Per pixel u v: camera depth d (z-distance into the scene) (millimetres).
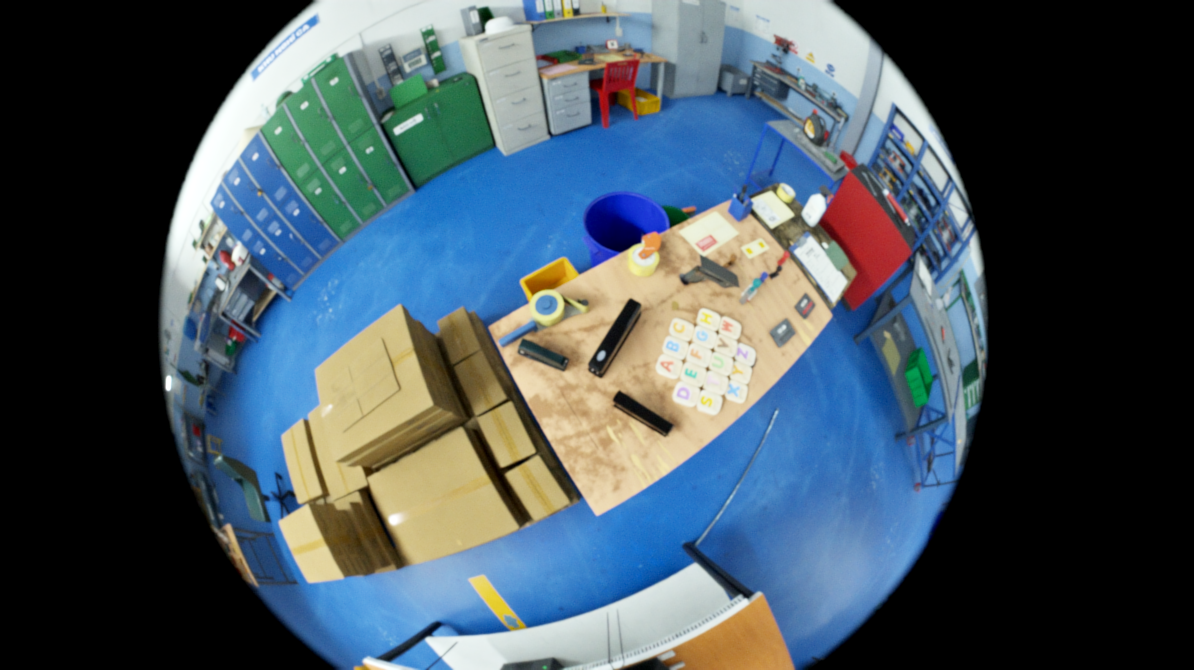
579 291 1077
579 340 1008
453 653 805
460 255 2132
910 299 919
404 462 1286
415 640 740
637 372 952
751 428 1512
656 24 2067
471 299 1976
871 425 1331
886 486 1055
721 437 1517
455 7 1235
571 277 1862
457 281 2043
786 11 1126
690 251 1112
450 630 1056
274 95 722
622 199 1566
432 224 2301
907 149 961
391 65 1446
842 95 1650
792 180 2302
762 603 450
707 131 2624
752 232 1136
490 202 2324
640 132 2611
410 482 1244
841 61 1128
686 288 1052
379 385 1180
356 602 1040
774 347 937
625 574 1252
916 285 898
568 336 1016
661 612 947
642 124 2680
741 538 1247
